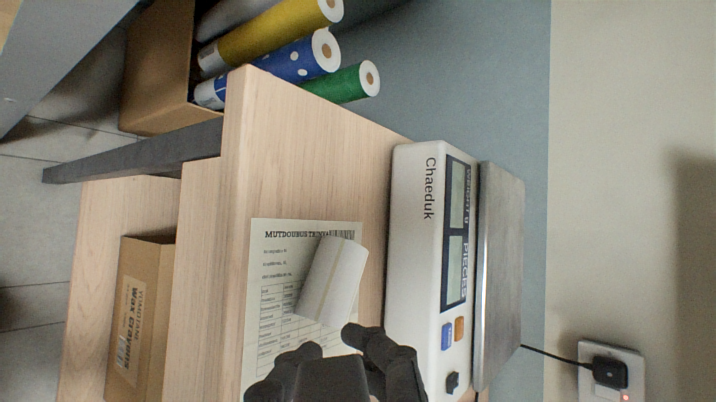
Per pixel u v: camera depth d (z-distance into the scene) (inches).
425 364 12.02
